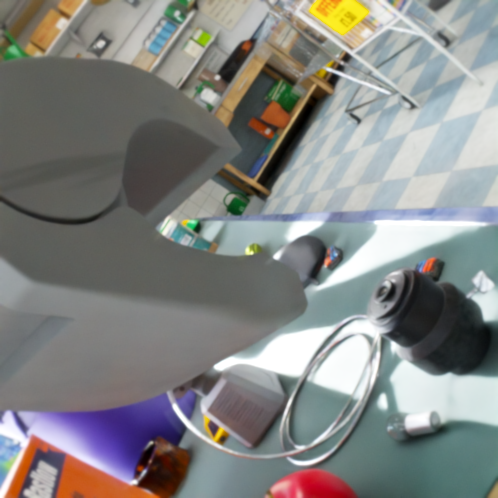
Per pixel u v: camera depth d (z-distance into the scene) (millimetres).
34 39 4370
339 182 2994
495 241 400
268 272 148
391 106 2912
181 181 179
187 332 120
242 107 5155
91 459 798
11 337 109
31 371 117
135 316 105
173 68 4974
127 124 127
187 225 2355
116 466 809
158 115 141
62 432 763
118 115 126
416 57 3004
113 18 4786
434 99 2360
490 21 2227
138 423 807
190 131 156
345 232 723
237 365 608
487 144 1680
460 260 432
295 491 324
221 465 633
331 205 2884
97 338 110
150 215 195
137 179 168
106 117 122
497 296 361
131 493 493
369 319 348
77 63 125
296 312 155
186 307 109
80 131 112
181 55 4985
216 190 5126
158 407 834
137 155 154
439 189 1831
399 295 323
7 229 84
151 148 155
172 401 481
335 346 553
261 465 539
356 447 410
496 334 340
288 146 5281
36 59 113
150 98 143
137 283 101
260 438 574
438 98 2320
